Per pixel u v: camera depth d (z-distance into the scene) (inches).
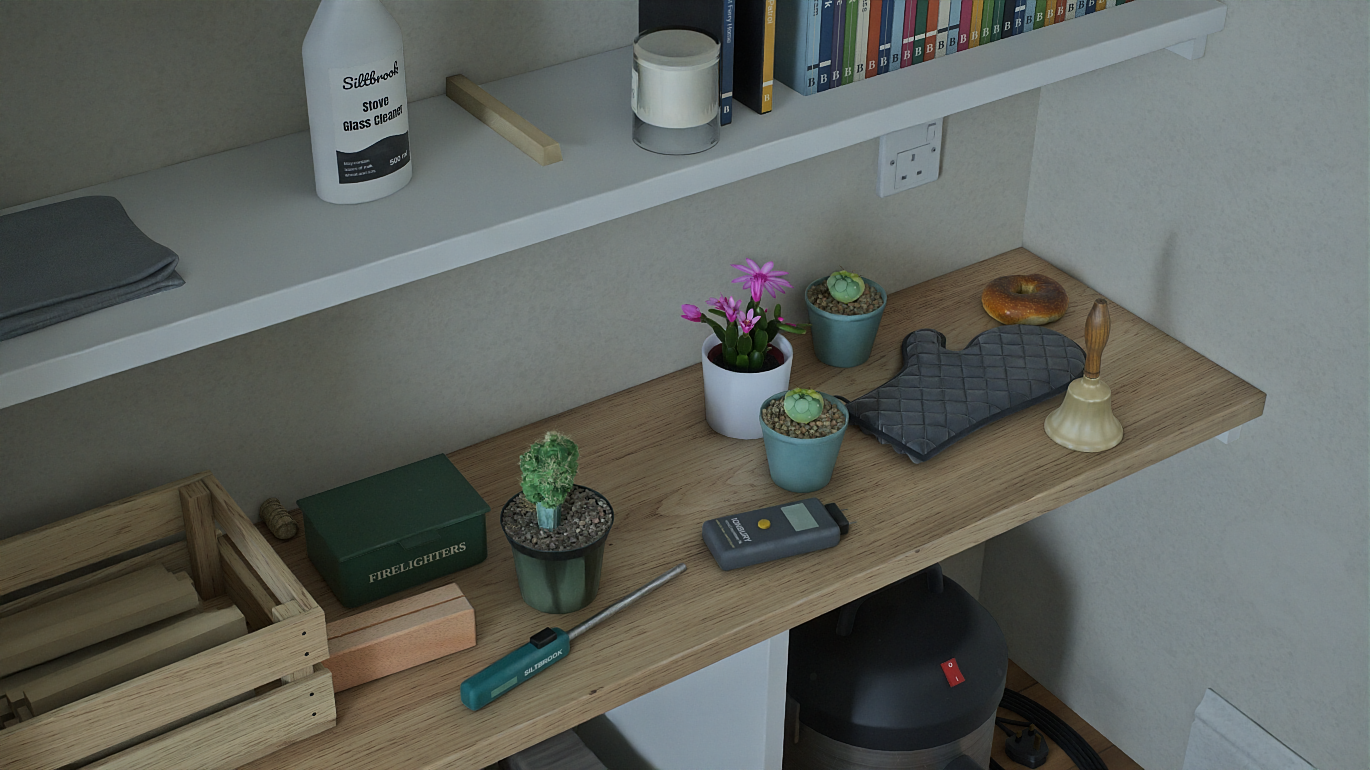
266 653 62.26
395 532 70.44
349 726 65.72
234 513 67.14
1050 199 91.42
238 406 72.20
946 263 91.60
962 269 92.09
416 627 67.36
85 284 58.12
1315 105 76.65
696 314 78.94
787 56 71.12
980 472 78.38
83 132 63.59
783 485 77.12
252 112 66.80
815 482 76.78
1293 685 87.73
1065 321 88.24
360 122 62.00
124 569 68.83
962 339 86.85
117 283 58.15
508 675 66.70
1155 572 93.30
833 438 75.39
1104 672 99.00
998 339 84.83
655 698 82.48
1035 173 91.75
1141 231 86.98
